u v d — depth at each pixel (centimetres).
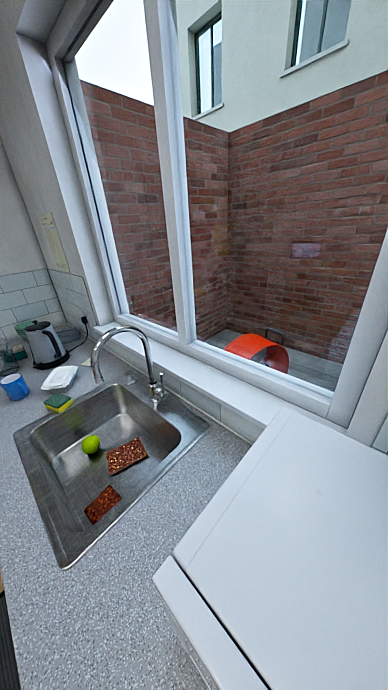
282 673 19.2
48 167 94.7
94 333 136.5
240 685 19.0
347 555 25.6
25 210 137.8
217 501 31.4
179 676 34.2
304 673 19.2
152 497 57.2
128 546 48.7
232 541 27.4
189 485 59.2
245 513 29.9
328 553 25.8
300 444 38.4
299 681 18.8
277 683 18.8
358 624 21.2
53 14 68.9
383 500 30.1
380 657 19.6
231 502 31.2
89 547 48.7
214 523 29.1
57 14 68.9
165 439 85.0
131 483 77.2
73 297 138.1
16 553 48.9
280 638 20.8
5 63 86.2
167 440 84.0
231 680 19.2
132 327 70.7
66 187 95.8
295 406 63.0
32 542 50.5
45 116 84.7
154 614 39.9
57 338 118.0
